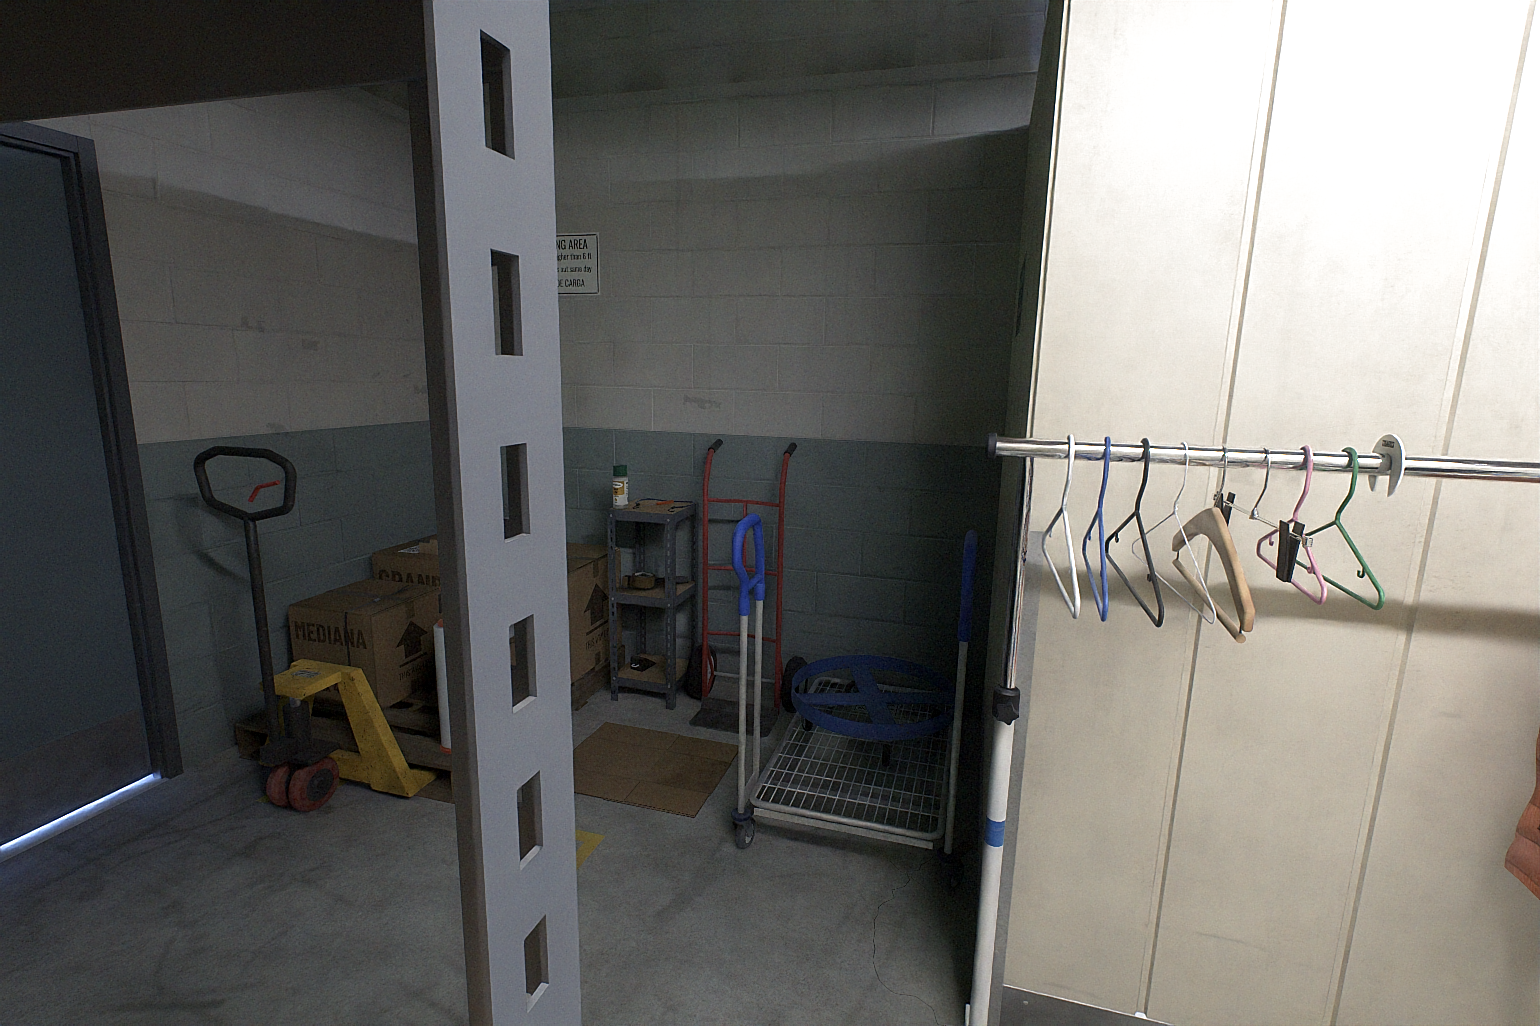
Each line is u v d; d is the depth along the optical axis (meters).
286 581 3.085
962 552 3.169
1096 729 1.458
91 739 2.485
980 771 2.750
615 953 1.928
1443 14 1.122
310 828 2.415
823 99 3.004
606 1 3.185
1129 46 1.243
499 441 0.148
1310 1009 1.437
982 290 2.962
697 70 3.125
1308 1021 1.442
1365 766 1.334
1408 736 1.306
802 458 3.295
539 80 0.152
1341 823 1.362
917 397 3.110
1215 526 1.050
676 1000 1.789
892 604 3.297
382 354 3.484
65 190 2.299
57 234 2.295
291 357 3.031
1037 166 1.854
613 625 3.317
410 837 2.380
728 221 3.201
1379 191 1.182
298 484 3.106
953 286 2.990
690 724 3.166
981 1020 1.324
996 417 3.032
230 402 2.801
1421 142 1.157
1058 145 1.298
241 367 2.832
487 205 0.139
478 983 0.205
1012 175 2.858
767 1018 1.745
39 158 2.238
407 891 2.137
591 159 3.329
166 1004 1.747
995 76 2.817
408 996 1.783
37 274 2.254
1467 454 1.210
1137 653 1.411
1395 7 1.137
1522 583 1.220
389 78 0.162
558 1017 0.188
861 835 2.442
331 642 2.910
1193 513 1.341
